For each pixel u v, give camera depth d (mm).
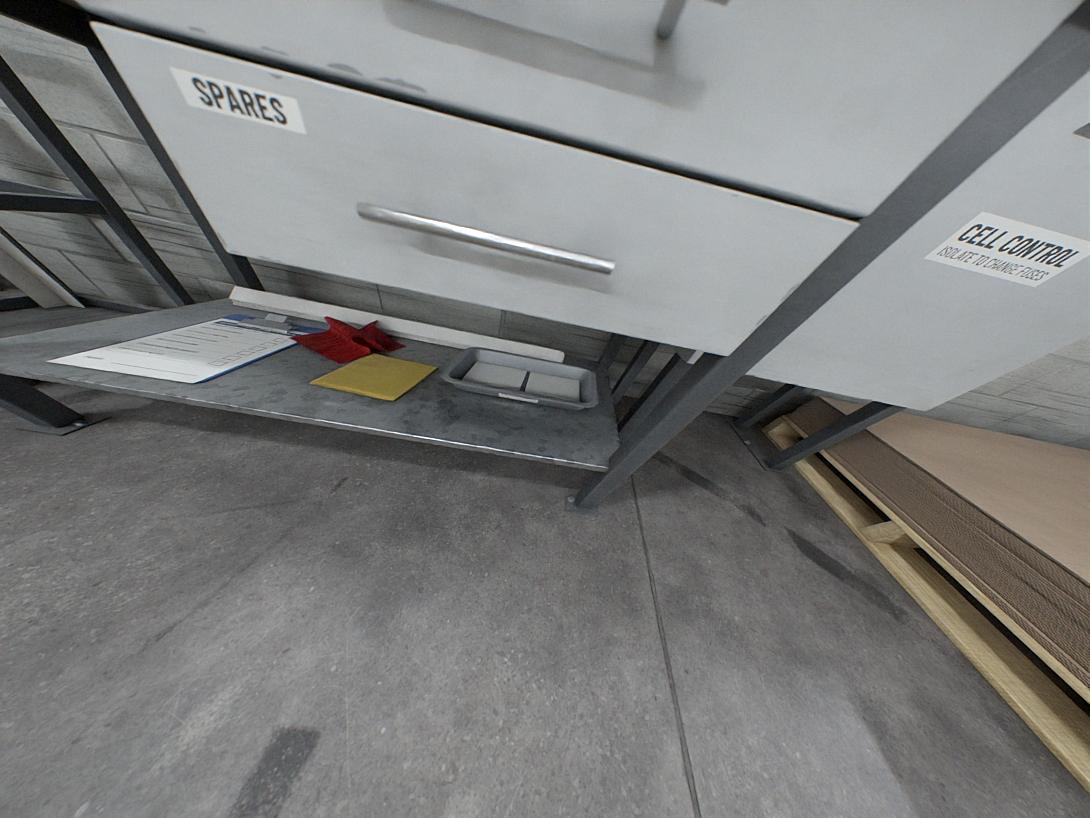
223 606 371
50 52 528
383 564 450
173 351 513
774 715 390
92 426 550
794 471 910
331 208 198
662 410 367
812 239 188
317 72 151
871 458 746
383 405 508
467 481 619
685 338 255
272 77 151
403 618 398
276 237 216
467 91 150
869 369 536
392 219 165
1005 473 712
